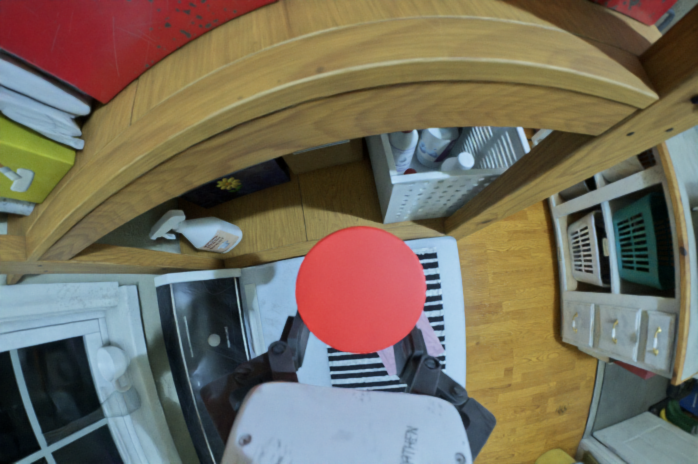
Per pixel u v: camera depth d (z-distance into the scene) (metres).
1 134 0.061
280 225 0.625
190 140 0.108
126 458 0.462
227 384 0.111
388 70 0.075
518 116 0.094
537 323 1.135
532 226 1.086
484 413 0.094
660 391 0.756
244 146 0.130
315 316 0.134
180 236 0.712
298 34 0.077
